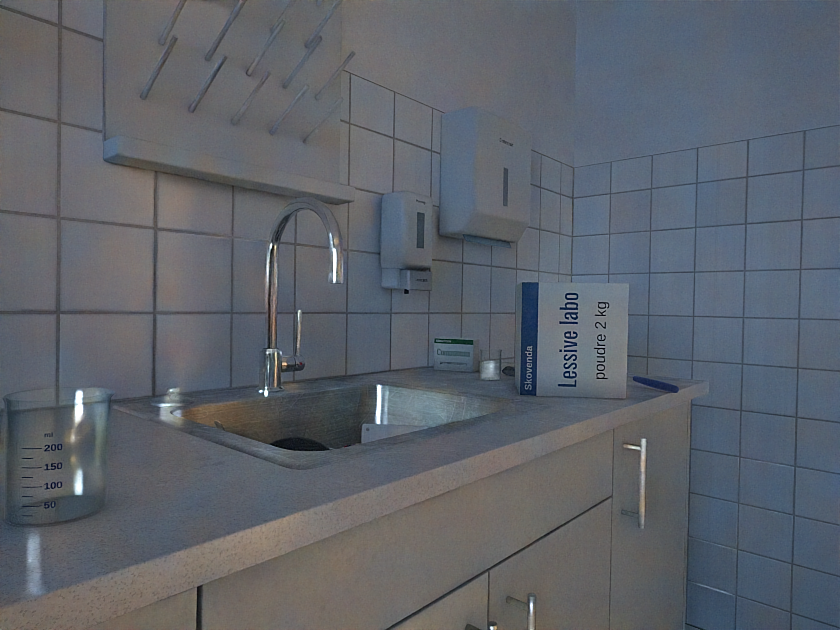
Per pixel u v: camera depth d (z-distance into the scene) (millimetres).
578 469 933
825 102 1659
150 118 973
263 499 489
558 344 1078
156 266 1001
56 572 352
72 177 898
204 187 1064
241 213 1123
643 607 1178
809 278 1686
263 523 436
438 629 664
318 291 1272
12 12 834
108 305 942
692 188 1904
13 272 843
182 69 1013
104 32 918
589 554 973
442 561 667
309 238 1250
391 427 980
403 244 1349
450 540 677
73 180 899
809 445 1687
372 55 1379
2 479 531
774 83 1745
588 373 1072
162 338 1011
